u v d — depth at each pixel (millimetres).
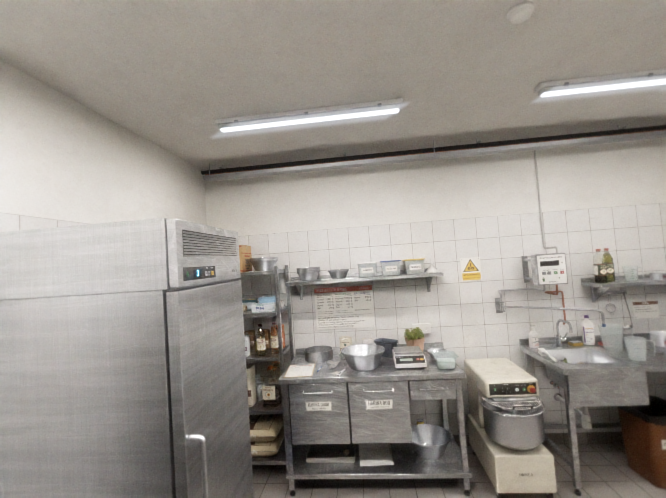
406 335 3273
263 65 1754
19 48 1493
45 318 1378
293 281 3238
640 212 3099
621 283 2842
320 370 2829
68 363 1360
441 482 2698
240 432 1834
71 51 1539
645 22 1613
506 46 1733
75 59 1597
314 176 3423
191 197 3246
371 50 1690
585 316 3026
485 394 2572
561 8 1480
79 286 1367
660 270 3064
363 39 1601
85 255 1370
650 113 2794
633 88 2311
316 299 3367
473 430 2925
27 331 1384
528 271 3174
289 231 3429
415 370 2666
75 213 1913
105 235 1364
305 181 3431
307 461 2782
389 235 3325
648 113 2791
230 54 1644
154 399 1317
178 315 1326
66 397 1356
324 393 2596
